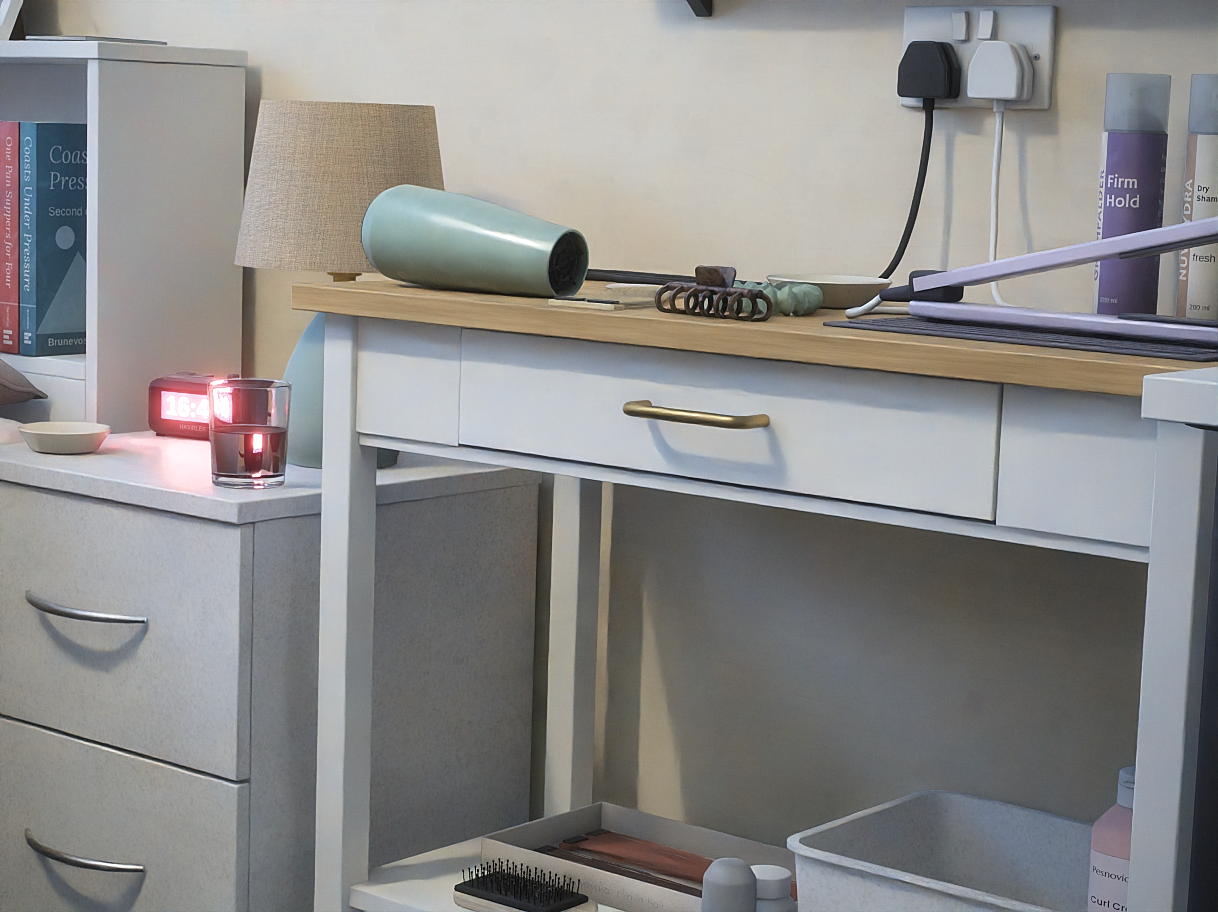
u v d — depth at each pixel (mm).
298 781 2200
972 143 2093
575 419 1909
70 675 2278
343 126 2240
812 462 1769
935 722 2165
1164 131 1918
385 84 2530
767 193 2234
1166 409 1375
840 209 2185
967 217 2102
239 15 2662
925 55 2074
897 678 2187
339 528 2081
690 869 2176
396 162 2257
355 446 2071
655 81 2306
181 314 2601
